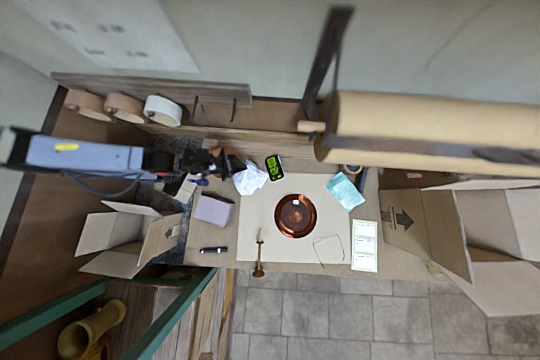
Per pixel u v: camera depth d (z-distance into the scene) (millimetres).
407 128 243
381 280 1375
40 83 375
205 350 829
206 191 664
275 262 612
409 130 243
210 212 589
